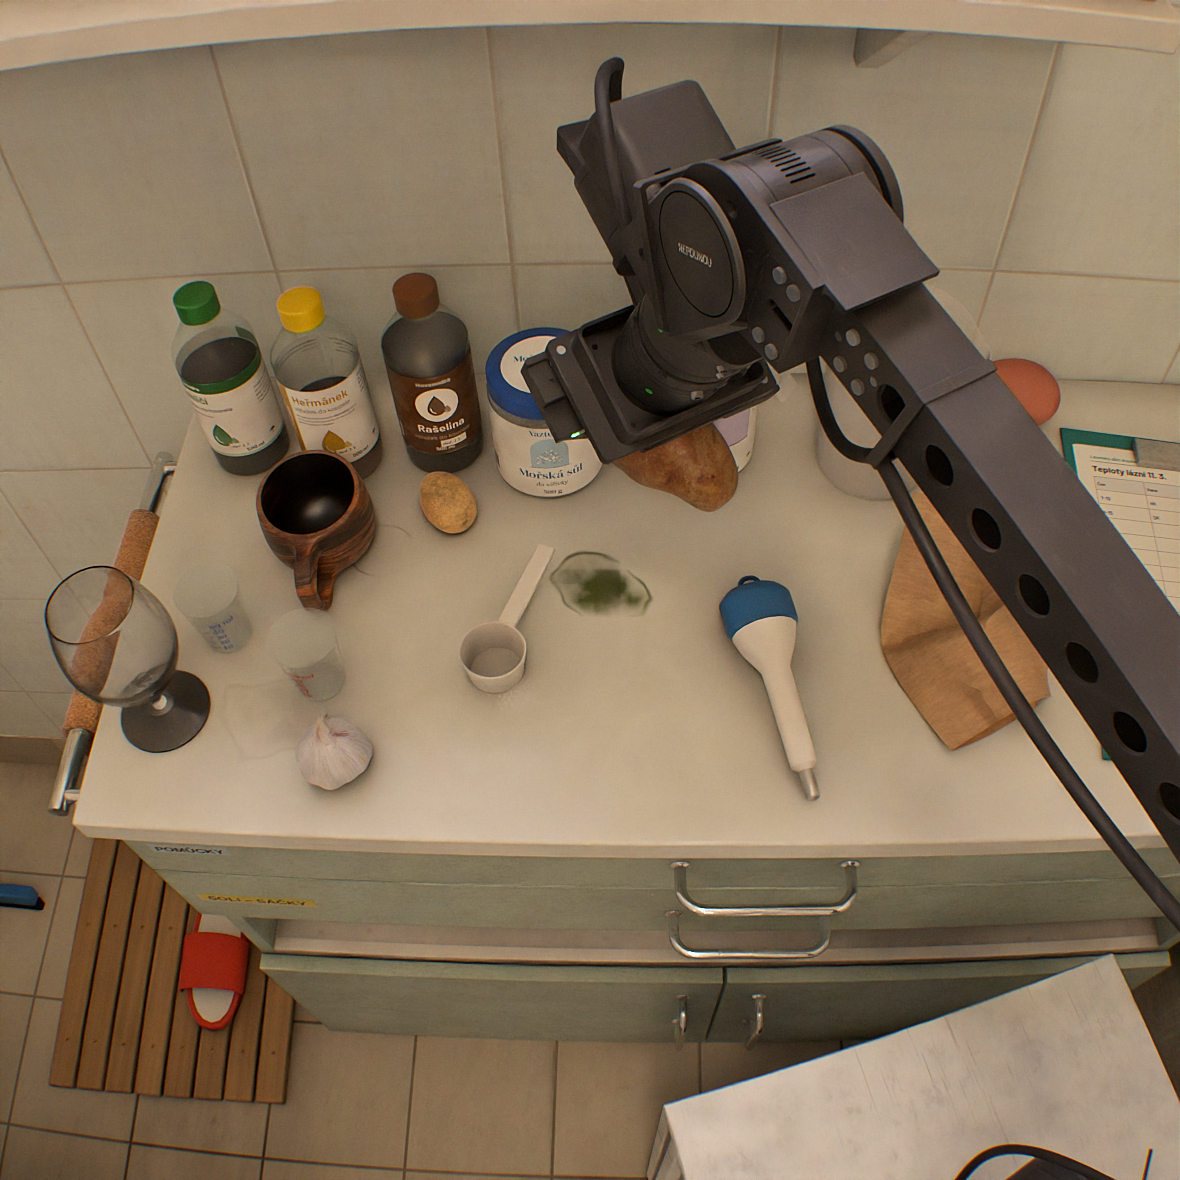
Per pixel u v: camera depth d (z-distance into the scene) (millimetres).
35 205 818
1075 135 745
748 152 418
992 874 816
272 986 1484
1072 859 791
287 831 724
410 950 1116
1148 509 855
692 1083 1424
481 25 501
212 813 733
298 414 828
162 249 860
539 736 761
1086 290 867
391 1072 1442
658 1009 1203
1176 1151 742
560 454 837
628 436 534
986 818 713
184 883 886
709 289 387
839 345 377
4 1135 1378
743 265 363
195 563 858
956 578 787
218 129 765
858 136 380
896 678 776
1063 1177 589
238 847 804
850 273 353
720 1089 797
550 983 1112
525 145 779
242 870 848
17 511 1160
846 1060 805
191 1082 1404
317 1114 1408
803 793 730
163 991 1479
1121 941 1087
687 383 502
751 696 774
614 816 725
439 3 491
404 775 747
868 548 846
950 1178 747
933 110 738
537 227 841
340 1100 1420
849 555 843
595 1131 1391
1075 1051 796
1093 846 715
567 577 839
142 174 797
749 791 732
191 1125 1397
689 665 791
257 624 822
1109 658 317
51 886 1604
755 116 752
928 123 747
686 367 484
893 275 354
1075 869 810
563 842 716
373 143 778
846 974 1096
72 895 1596
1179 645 319
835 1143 769
